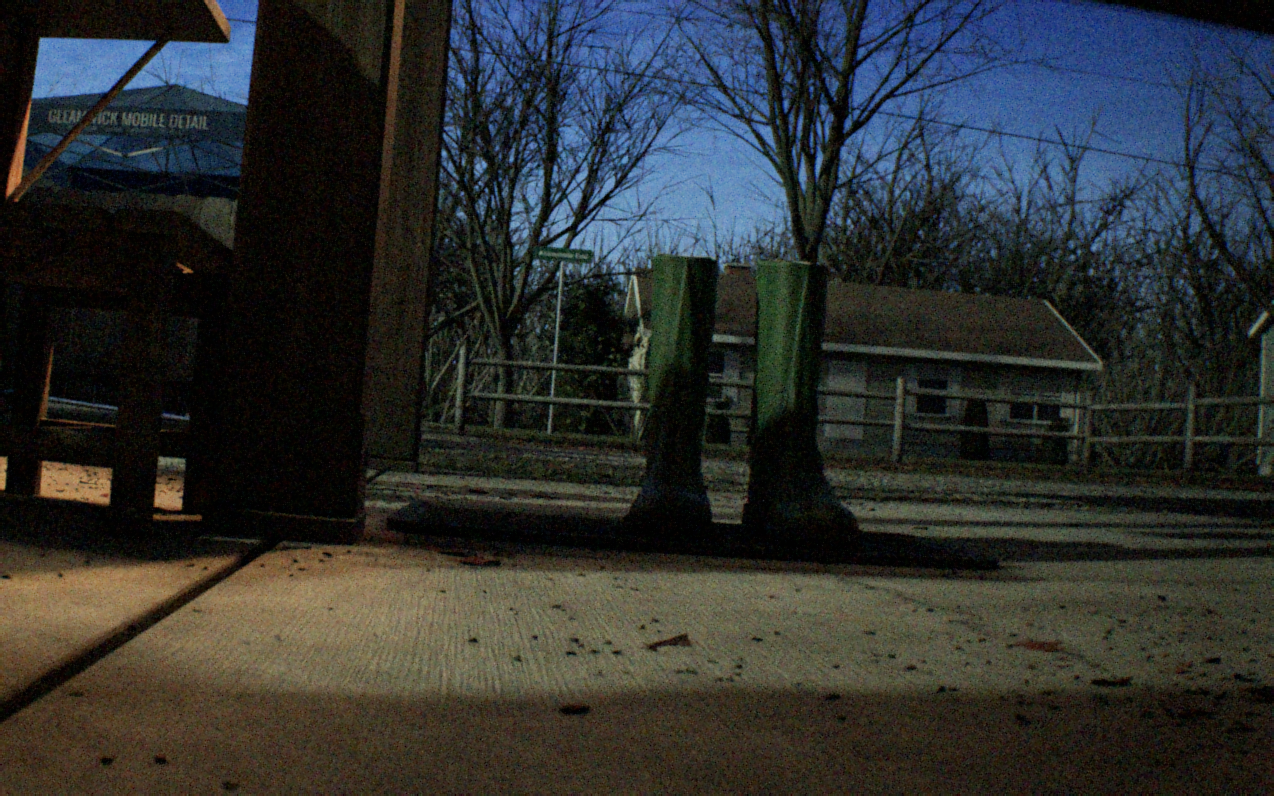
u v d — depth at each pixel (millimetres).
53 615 674
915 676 650
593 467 4590
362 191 1228
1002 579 1190
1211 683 605
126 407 1092
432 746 470
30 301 1417
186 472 1385
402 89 2985
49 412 5992
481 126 30039
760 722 534
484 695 570
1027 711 553
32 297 1418
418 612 811
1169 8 140
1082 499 3978
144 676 549
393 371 2932
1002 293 49169
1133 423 43141
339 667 611
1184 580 1195
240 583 876
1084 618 894
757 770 451
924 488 4457
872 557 1307
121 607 726
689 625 822
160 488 1717
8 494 1383
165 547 1046
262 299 1228
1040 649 739
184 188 13702
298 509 1211
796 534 1374
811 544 1455
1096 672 655
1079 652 728
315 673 592
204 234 1177
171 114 10632
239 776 409
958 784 425
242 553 1064
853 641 773
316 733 477
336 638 692
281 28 1249
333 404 1213
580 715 538
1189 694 577
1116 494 4910
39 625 640
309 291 1224
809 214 17982
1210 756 443
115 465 1089
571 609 871
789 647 744
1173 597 1035
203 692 530
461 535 1375
